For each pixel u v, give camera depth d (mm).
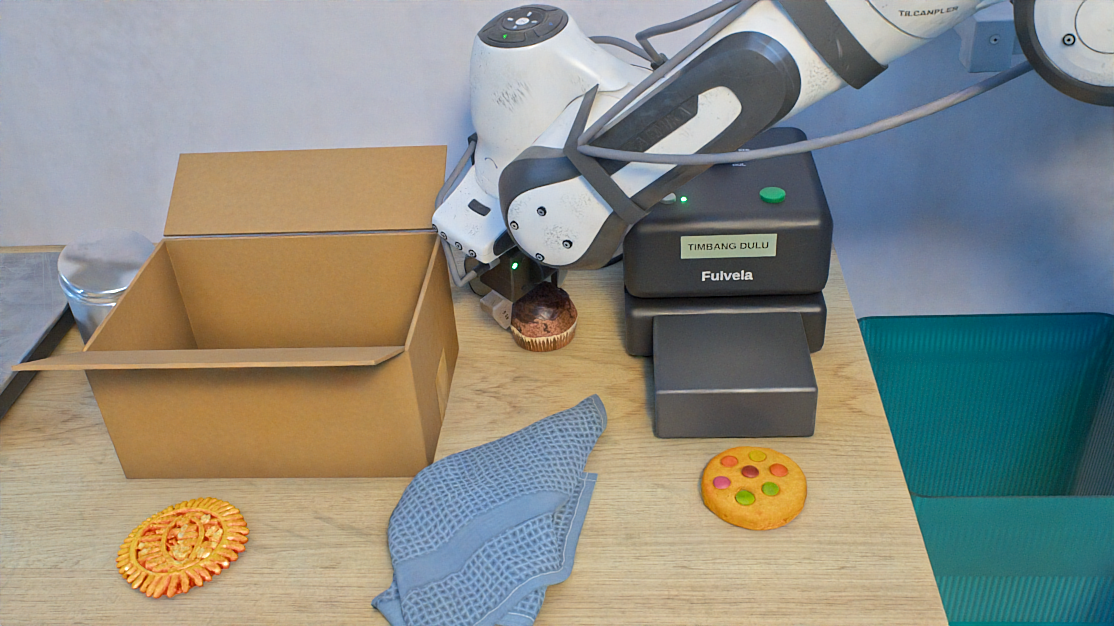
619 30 1072
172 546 823
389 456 870
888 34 616
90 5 1091
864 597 750
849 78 640
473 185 899
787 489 820
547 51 789
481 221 877
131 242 1007
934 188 1148
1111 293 1208
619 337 1027
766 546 795
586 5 1060
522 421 933
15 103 1158
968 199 1153
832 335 1008
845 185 1153
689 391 865
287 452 875
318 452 872
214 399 847
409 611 740
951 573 1014
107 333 870
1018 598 1032
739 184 949
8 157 1196
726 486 825
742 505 809
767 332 921
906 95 1092
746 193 935
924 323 1198
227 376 833
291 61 1111
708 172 971
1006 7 792
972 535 983
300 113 1144
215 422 861
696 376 878
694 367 888
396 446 864
